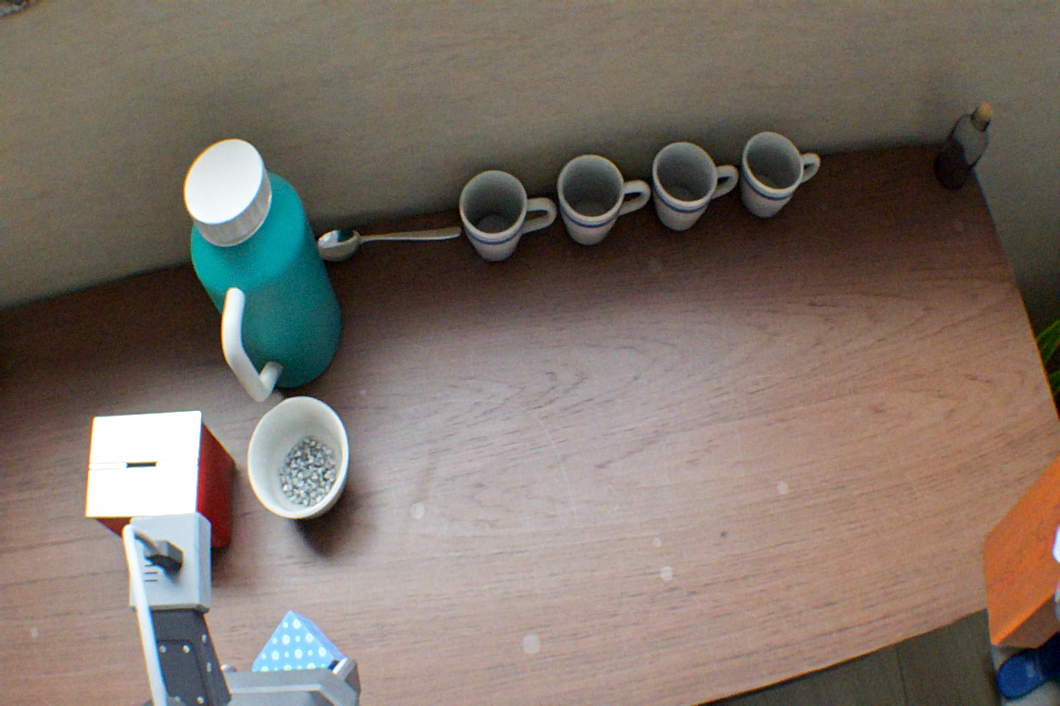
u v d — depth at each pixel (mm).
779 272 766
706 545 678
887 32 690
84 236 705
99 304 745
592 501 690
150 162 651
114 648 633
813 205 793
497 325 742
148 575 327
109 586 652
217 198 537
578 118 731
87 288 773
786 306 754
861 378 731
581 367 730
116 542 665
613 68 684
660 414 716
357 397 717
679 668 643
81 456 691
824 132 809
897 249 779
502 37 630
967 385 730
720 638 652
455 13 599
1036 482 468
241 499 683
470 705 631
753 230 781
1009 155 897
